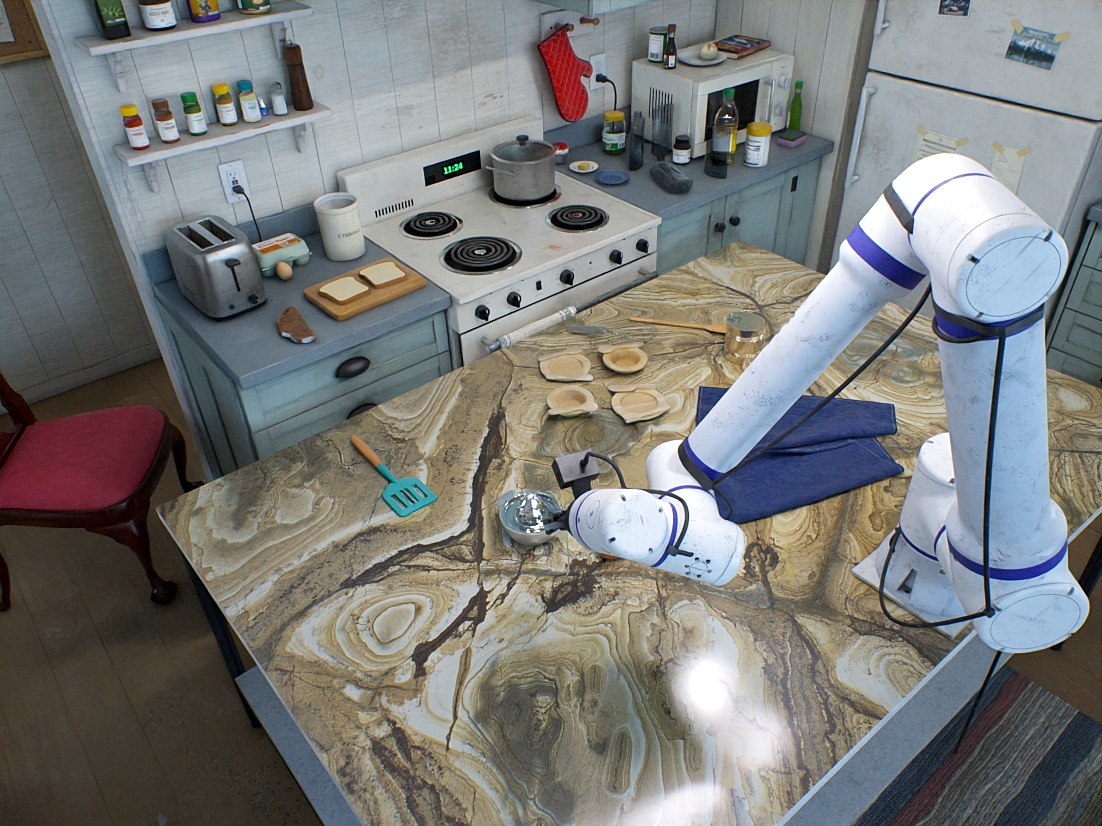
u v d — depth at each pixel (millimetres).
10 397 2655
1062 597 1259
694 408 2083
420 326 2379
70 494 2445
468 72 2766
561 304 2590
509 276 2403
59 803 2187
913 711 2052
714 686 1463
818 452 1925
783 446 1907
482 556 1719
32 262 3339
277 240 2473
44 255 3354
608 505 1223
